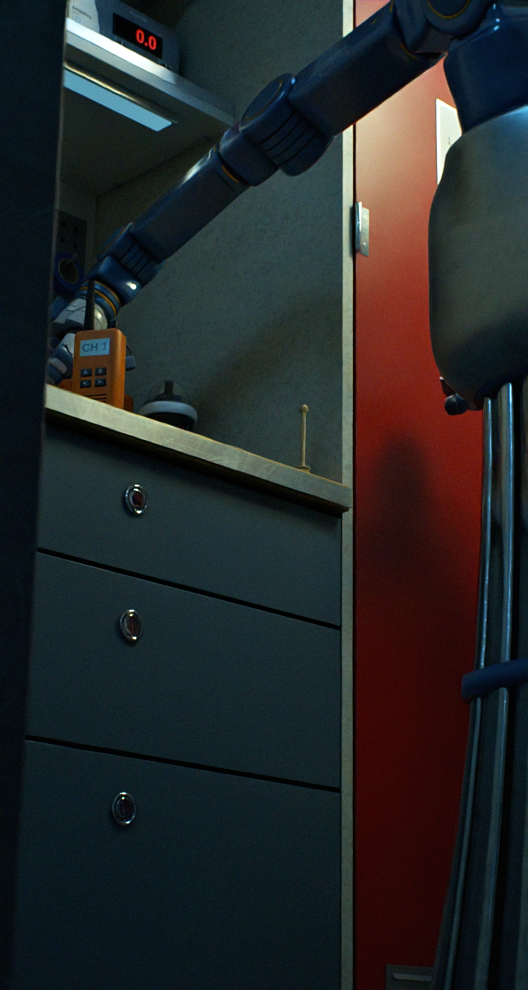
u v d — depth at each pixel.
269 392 2.380
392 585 2.263
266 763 2.040
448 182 1.887
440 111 2.561
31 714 1.815
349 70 2.023
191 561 2.023
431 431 2.389
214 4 2.675
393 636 2.243
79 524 1.915
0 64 0.397
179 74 2.699
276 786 2.043
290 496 2.162
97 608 1.908
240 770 2.008
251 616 2.073
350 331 2.316
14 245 0.389
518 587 1.749
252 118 2.124
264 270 2.446
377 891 2.122
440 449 2.395
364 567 2.231
